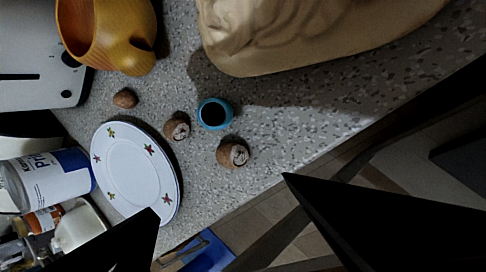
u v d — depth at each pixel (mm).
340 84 153
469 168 569
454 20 115
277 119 186
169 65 241
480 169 558
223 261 1593
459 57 118
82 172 403
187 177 274
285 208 1190
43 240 952
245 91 196
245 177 222
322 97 161
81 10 244
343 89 152
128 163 335
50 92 316
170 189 278
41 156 390
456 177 588
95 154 377
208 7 140
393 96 138
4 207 632
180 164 275
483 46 112
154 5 231
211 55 173
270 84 181
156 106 272
